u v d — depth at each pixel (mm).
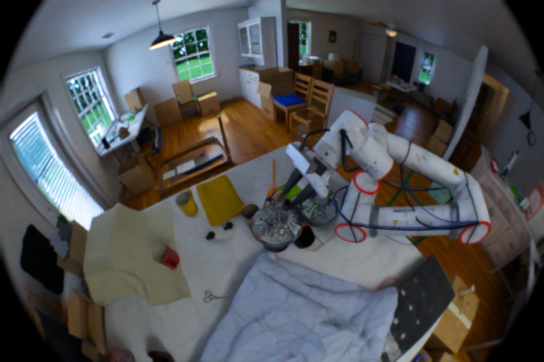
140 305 395
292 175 463
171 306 427
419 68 3814
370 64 5114
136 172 1813
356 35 4724
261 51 2697
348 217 483
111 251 422
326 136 389
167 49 2537
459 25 603
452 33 1021
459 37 953
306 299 399
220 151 2551
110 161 1901
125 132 1791
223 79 3747
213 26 2748
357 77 4919
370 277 490
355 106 2228
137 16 1144
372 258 544
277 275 499
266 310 382
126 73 2284
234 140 2781
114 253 430
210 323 402
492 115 1724
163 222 707
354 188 568
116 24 966
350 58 5353
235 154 2508
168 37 1368
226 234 672
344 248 596
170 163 2427
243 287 451
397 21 2220
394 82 3254
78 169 1087
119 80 2259
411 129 2946
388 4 1360
